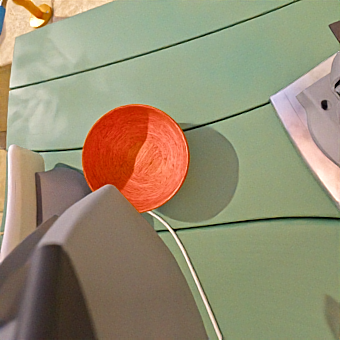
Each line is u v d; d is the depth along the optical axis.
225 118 0.258
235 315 0.160
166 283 0.066
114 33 0.380
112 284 0.051
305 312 0.152
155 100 0.297
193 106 0.274
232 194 0.199
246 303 0.160
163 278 0.067
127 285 0.054
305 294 0.154
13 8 0.689
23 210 0.176
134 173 0.245
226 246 0.177
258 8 0.308
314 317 0.150
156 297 0.059
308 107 0.197
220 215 0.192
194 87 0.287
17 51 0.442
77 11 0.575
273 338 0.151
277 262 0.164
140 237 0.073
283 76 0.247
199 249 0.183
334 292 0.152
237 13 0.318
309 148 0.185
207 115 0.262
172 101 0.288
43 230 0.091
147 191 0.218
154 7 0.378
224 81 0.276
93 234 0.057
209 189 0.211
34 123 0.340
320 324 0.149
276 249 0.167
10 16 0.674
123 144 0.267
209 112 0.263
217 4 0.338
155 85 0.308
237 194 0.197
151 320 0.054
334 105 0.178
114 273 0.053
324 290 0.153
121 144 0.267
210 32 0.322
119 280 0.053
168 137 0.247
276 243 0.168
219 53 0.298
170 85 0.301
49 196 0.213
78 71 0.366
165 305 0.060
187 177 0.228
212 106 0.265
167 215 0.210
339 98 0.139
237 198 0.195
